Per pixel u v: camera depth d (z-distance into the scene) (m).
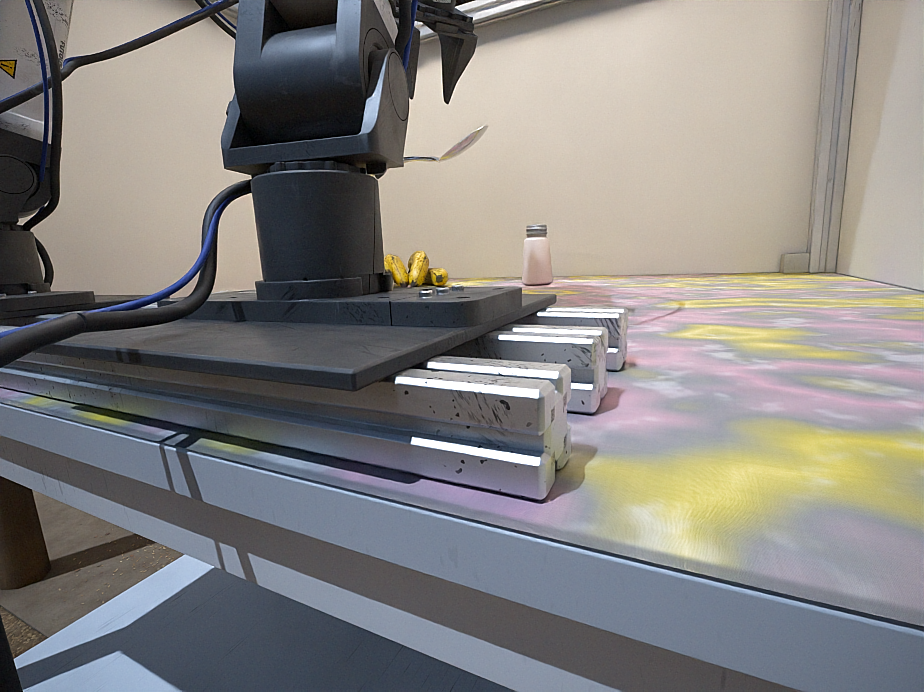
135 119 0.794
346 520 0.132
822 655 0.082
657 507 0.113
